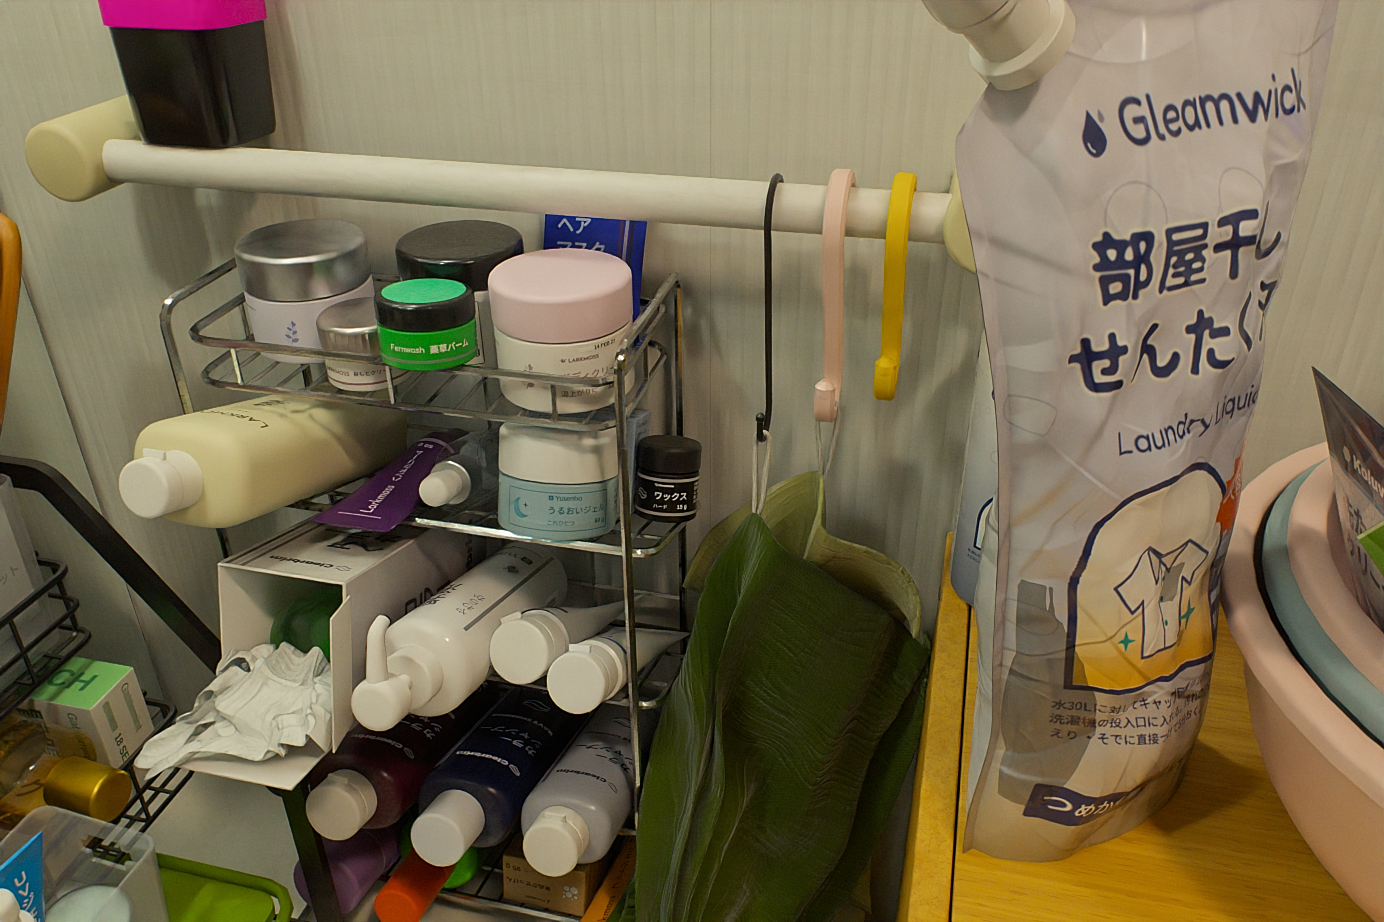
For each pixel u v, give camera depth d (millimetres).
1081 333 305
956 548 574
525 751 665
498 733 677
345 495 628
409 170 545
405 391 560
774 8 524
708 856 636
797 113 546
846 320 595
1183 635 396
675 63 549
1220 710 511
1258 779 475
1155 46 291
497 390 674
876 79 529
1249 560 428
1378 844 359
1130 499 344
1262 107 309
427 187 544
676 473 600
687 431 655
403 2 568
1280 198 328
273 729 529
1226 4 302
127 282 704
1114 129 287
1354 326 531
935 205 490
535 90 574
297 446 565
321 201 639
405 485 601
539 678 623
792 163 559
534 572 662
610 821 619
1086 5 279
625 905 655
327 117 611
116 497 806
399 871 699
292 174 559
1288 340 542
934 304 578
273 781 519
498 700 768
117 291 709
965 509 556
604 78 561
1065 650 382
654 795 636
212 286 689
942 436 615
